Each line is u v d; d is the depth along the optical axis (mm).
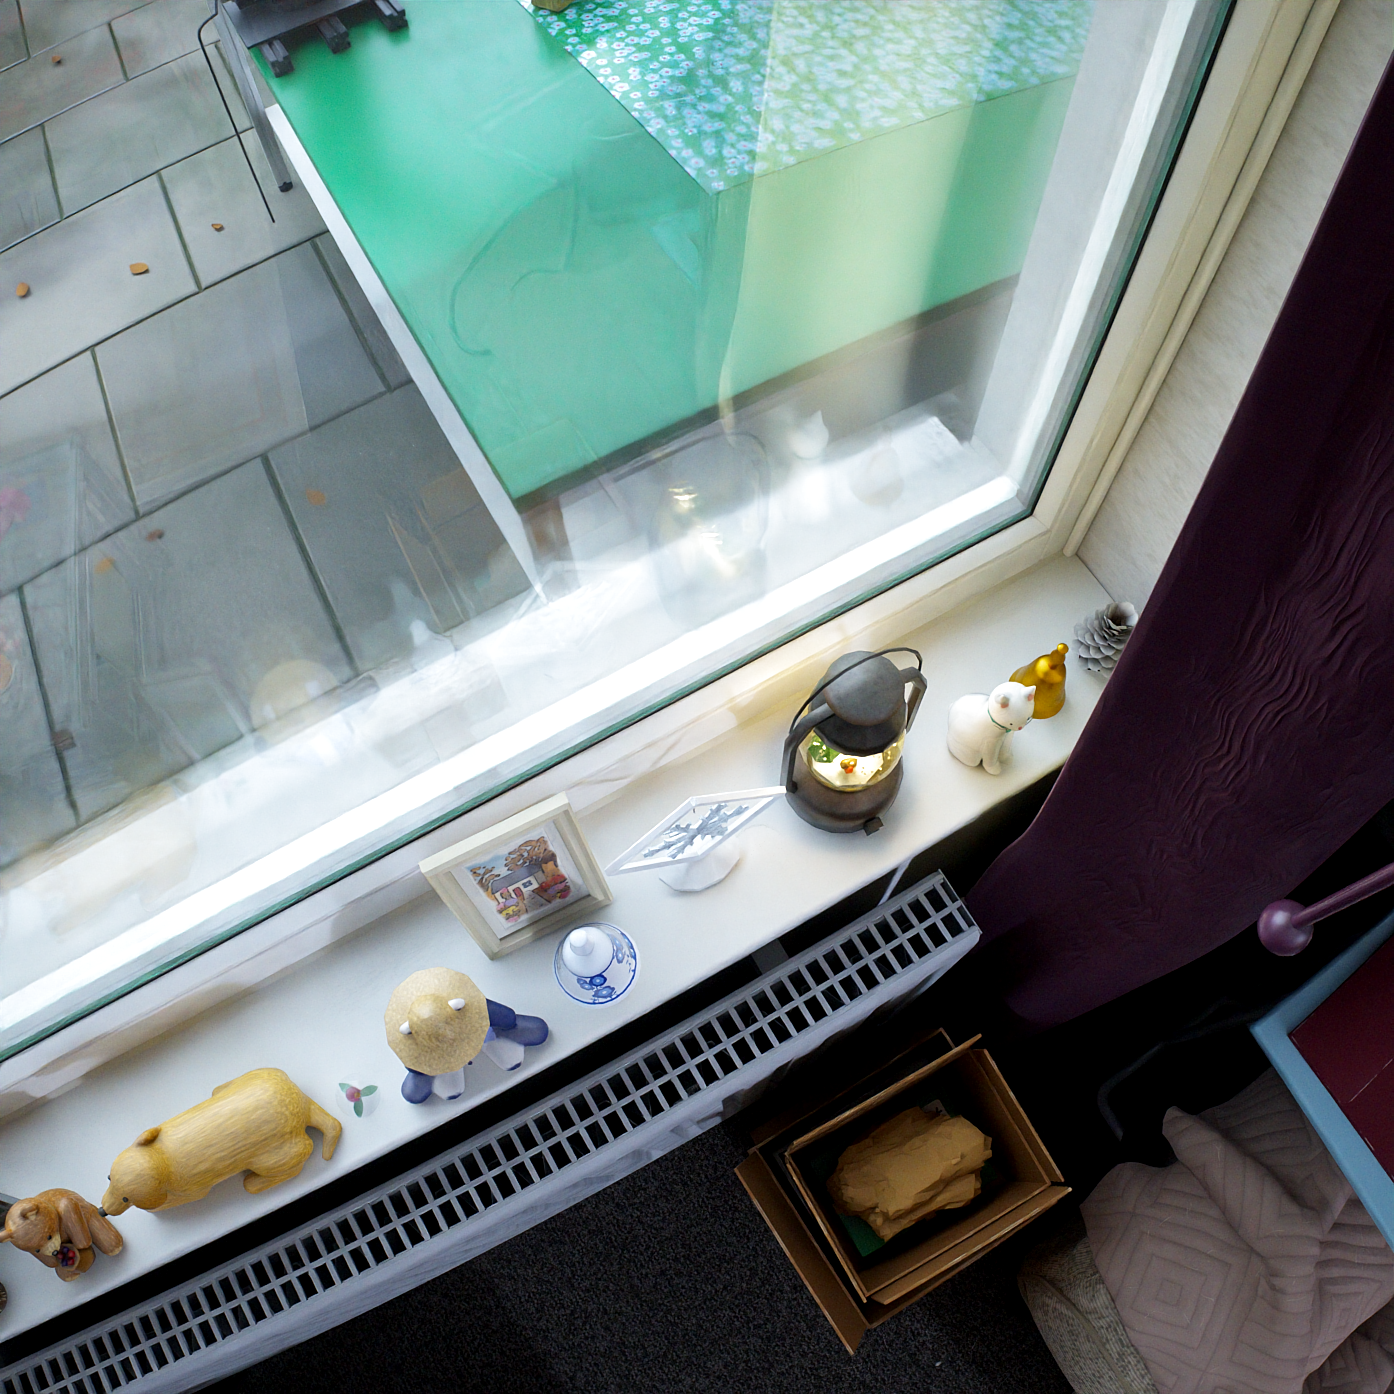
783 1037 984
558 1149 967
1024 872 862
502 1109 1050
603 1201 1511
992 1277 1459
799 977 968
